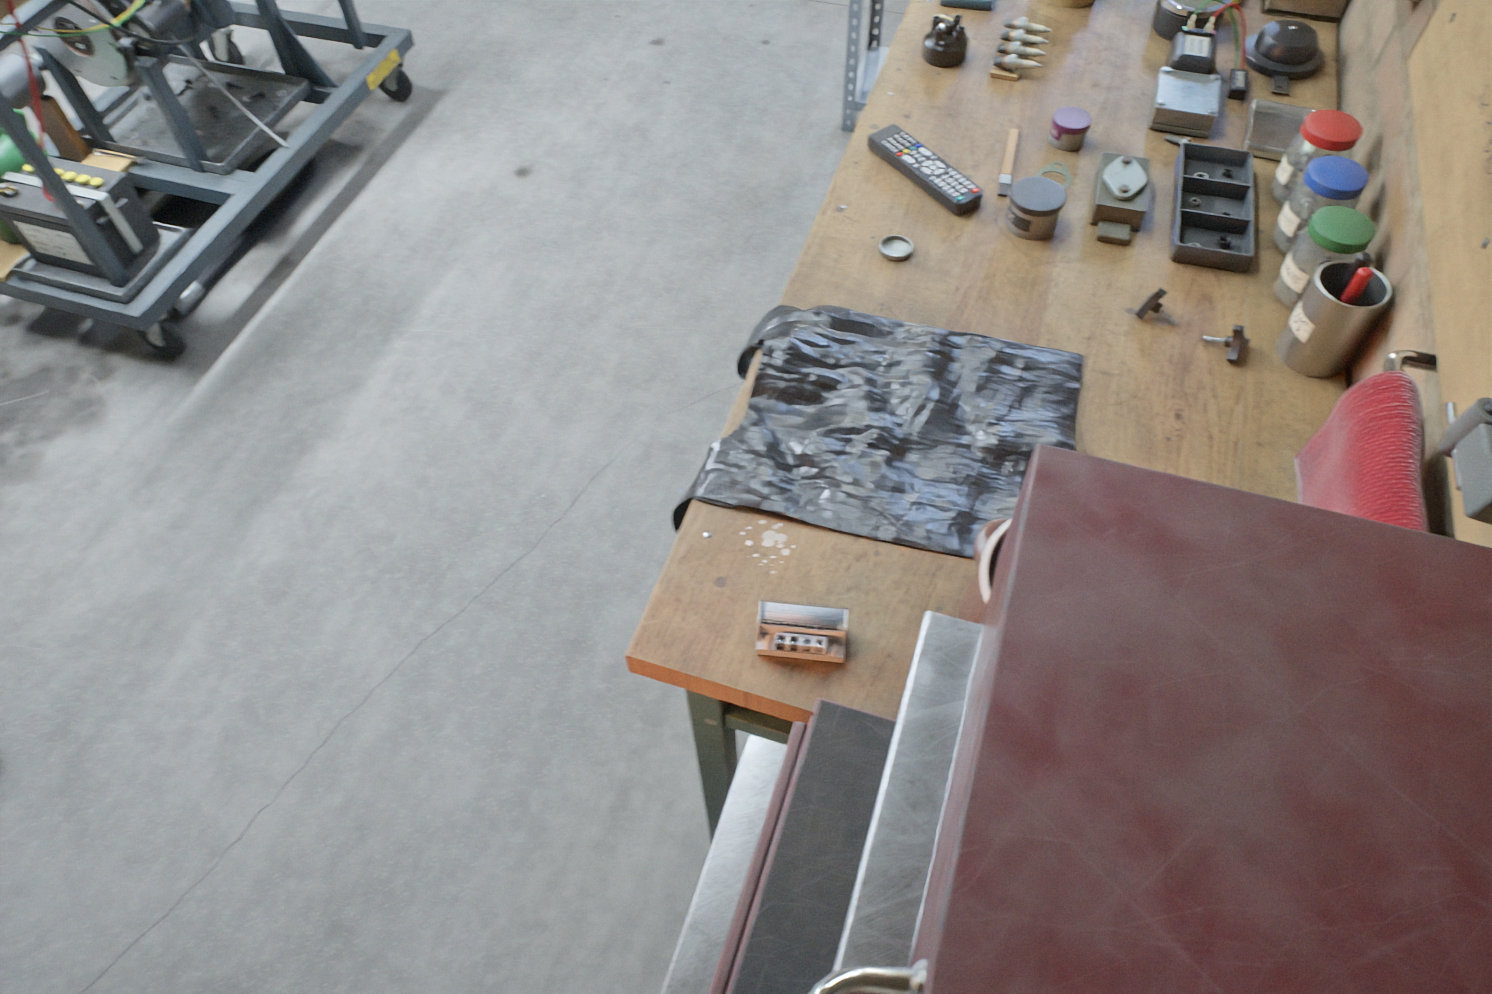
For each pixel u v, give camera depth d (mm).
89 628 2025
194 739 1874
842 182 1355
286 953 1645
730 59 3166
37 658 1989
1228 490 493
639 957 1623
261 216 2730
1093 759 416
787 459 1076
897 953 482
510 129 2987
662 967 1612
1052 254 1256
